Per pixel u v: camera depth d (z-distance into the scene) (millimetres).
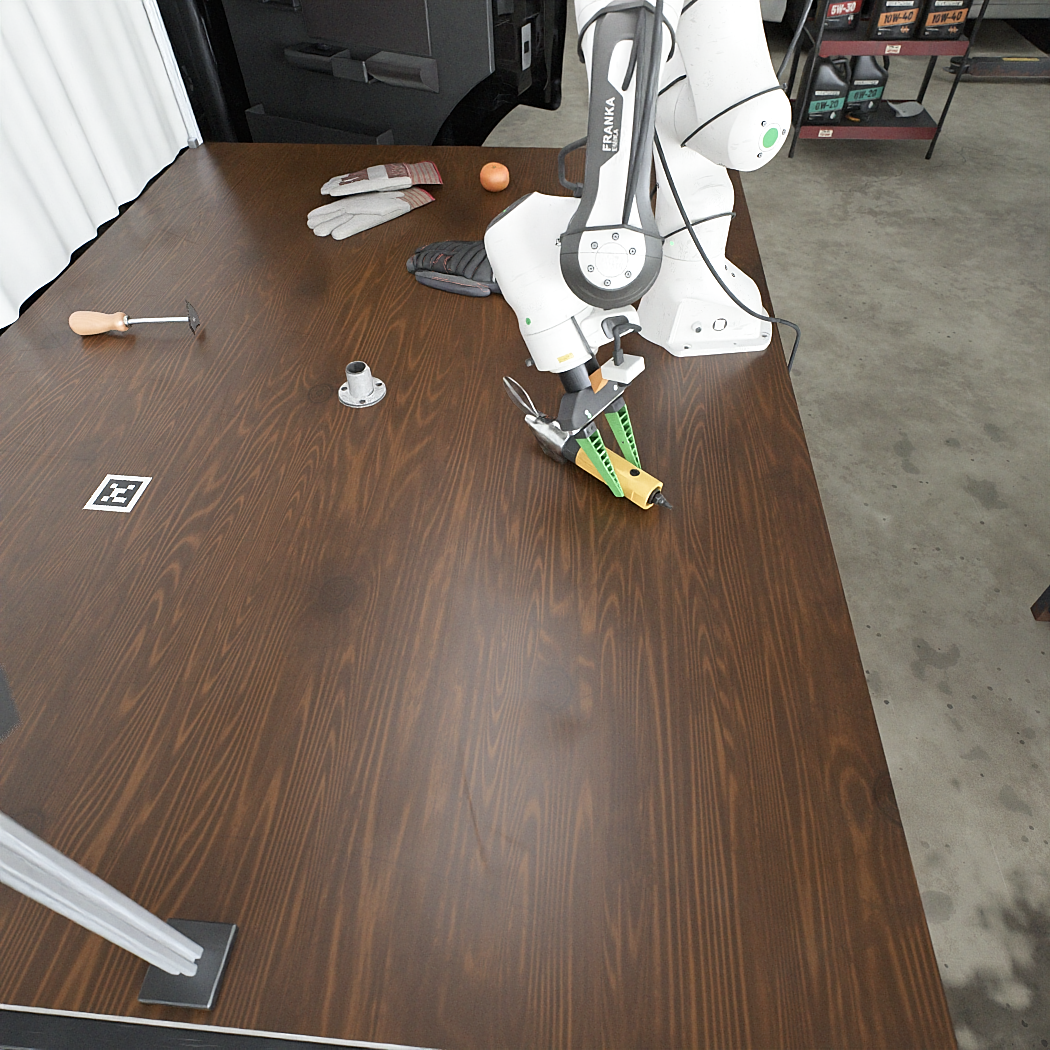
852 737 722
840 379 2471
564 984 586
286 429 1052
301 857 655
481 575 867
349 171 1652
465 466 994
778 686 761
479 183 1597
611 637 805
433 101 1922
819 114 3590
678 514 927
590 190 682
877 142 3810
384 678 776
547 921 617
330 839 665
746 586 849
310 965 598
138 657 799
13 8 1237
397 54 1876
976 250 3037
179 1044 1075
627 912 620
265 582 866
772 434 1026
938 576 1904
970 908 1378
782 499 941
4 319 1242
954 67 4341
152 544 909
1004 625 1799
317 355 1174
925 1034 560
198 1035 1082
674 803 681
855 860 645
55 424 1069
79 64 1390
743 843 656
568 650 795
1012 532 2001
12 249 1267
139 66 1570
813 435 2283
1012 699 1665
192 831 672
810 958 595
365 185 1510
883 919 613
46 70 1313
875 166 3611
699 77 881
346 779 703
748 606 830
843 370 2504
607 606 833
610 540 900
